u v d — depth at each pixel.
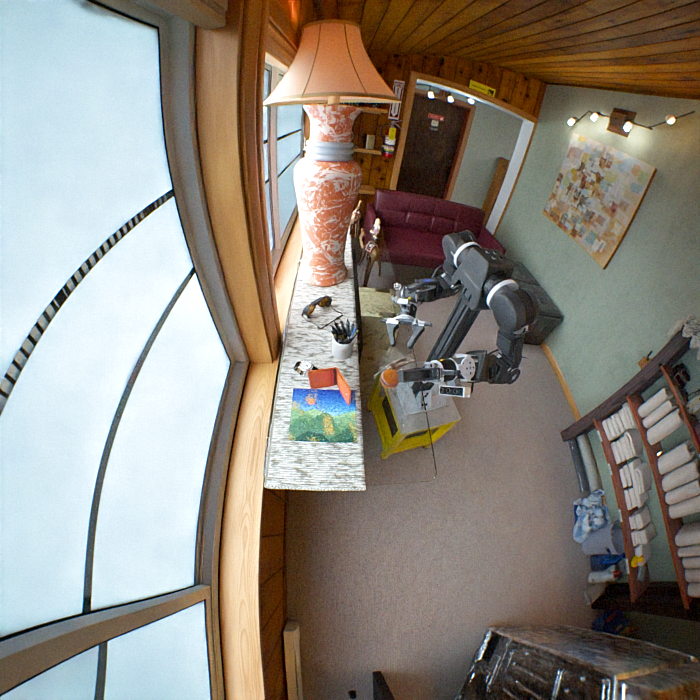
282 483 0.630
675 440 0.682
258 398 0.845
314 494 1.278
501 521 1.211
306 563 1.029
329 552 1.082
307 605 0.874
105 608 0.123
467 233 0.726
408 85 1.640
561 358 1.977
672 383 0.683
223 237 0.537
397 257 2.141
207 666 0.228
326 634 0.767
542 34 0.409
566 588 0.817
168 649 0.166
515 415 1.712
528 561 1.016
